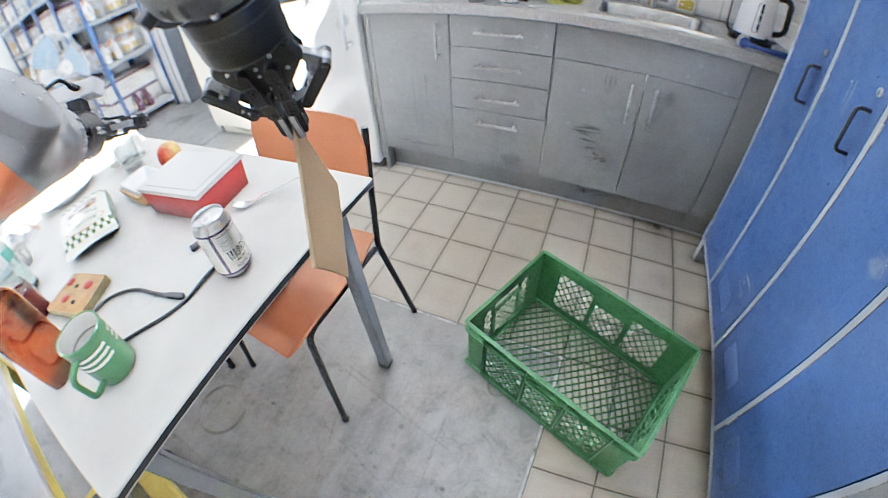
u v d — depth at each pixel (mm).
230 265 542
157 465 433
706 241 1388
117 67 3370
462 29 1368
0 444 347
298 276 951
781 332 711
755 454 652
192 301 536
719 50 991
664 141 1347
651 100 1260
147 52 2989
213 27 197
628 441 1014
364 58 1632
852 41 529
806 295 645
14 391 450
